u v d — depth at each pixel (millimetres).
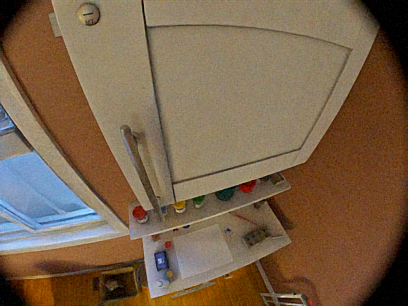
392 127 317
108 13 104
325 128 349
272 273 1138
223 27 145
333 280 567
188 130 231
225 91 203
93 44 117
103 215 620
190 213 596
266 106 244
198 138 249
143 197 305
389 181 344
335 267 561
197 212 599
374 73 330
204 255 730
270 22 146
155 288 616
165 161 252
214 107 216
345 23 160
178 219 578
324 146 581
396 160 318
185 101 196
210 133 249
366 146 409
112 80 145
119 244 948
